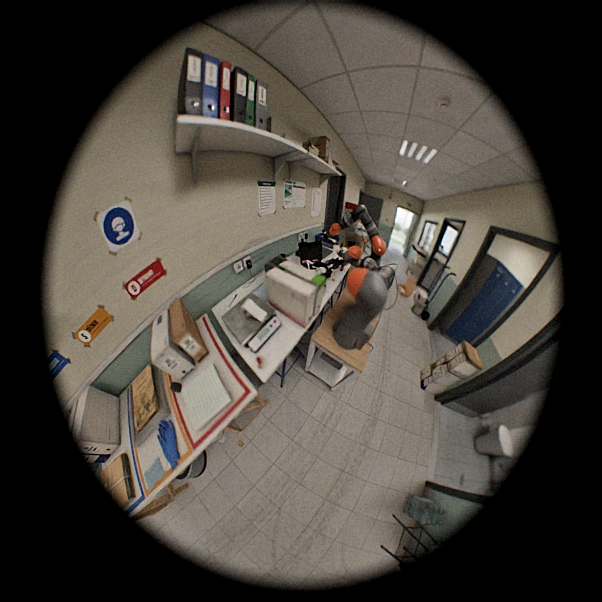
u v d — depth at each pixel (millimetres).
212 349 584
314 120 687
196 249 579
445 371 568
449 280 1149
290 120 542
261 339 669
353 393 1009
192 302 662
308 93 366
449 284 1136
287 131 609
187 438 186
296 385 1098
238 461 433
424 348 1254
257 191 784
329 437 693
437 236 1695
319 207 1675
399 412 728
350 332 645
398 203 3371
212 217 589
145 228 229
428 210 2197
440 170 628
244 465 419
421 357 1158
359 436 657
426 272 2284
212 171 420
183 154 220
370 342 722
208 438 233
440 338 1314
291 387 1079
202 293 727
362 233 2656
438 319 1303
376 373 1142
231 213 700
